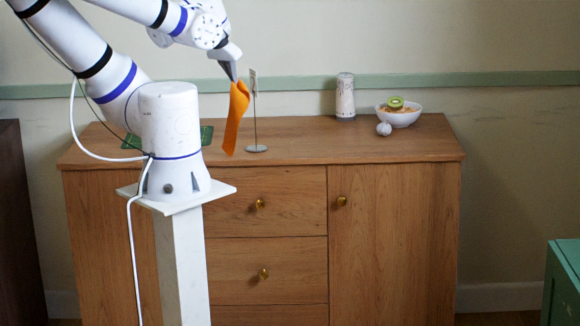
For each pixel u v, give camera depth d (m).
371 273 2.801
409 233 2.752
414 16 3.013
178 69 3.093
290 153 2.710
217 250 2.785
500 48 3.042
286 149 2.749
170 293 2.397
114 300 2.855
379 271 2.798
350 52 3.060
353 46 3.053
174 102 2.181
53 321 3.399
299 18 3.024
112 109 2.325
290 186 2.708
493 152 3.170
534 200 3.229
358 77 3.071
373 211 2.729
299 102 3.124
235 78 2.611
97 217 2.757
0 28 3.054
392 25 3.025
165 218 2.314
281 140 2.840
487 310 3.368
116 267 2.814
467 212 3.250
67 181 2.719
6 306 2.937
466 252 3.304
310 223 2.747
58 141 3.191
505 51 3.045
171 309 2.416
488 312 3.367
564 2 2.981
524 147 3.161
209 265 2.803
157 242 2.379
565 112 3.113
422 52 3.054
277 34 3.045
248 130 2.958
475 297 3.350
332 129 2.938
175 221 2.297
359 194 2.712
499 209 3.244
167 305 2.427
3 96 3.119
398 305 2.838
